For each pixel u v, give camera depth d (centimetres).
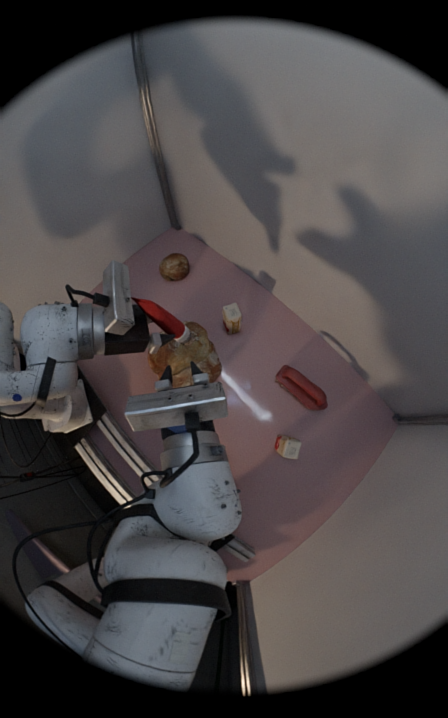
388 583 14.0
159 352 49.2
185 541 12.8
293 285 52.9
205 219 56.5
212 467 19.3
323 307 50.2
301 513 47.4
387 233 23.3
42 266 40.3
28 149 11.8
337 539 36.2
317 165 22.3
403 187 15.5
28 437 96.3
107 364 57.3
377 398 56.2
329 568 28.6
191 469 18.6
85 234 45.8
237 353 59.0
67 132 16.2
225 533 15.9
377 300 34.9
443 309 23.0
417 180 12.9
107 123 21.5
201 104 20.0
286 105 14.7
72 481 107.6
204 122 24.6
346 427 54.0
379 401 56.0
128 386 55.8
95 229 47.4
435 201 13.1
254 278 64.6
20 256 31.7
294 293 55.3
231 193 40.5
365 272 32.7
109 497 114.2
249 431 53.7
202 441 21.2
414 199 15.5
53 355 18.8
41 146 14.1
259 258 54.5
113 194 42.6
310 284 47.6
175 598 6.6
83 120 16.1
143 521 16.4
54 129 12.7
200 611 6.6
